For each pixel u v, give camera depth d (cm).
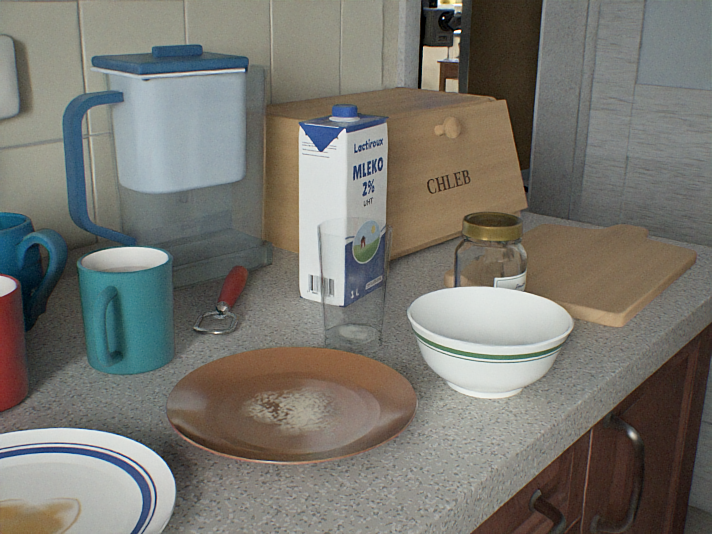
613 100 205.8
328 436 65.0
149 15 104.9
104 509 55.7
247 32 117.8
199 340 83.7
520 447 65.4
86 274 73.6
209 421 66.7
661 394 105.9
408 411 66.9
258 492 59.2
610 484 98.4
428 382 75.7
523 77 365.0
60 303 92.5
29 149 96.2
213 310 91.2
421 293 97.1
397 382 71.7
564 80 217.3
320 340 84.1
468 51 377.9
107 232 92.1
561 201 224.3
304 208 91.5
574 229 117.2
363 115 94.2
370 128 90.4
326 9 129.1
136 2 103.1
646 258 105.3
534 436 67.0
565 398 73.2
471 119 119.6
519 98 368.5
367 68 139.5
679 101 195.8
